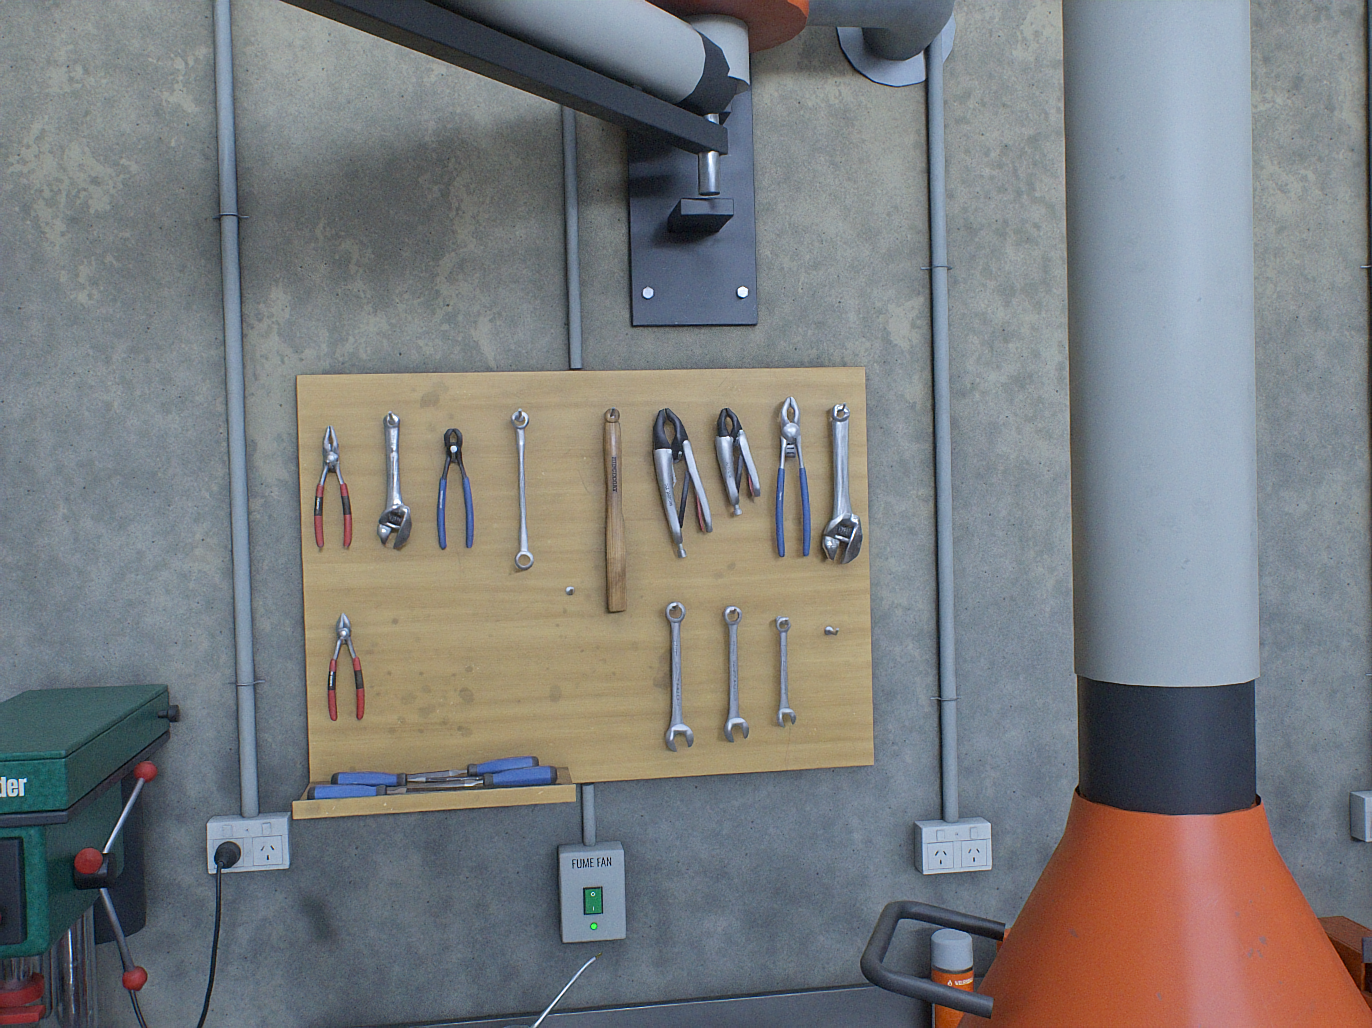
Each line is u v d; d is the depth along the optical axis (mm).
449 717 2018
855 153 2118
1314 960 800
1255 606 832
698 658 2074
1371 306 2258
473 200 2030
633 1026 2072
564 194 2050
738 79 1873
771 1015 2104
